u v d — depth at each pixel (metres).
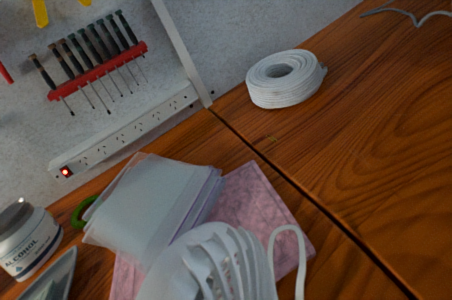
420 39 0.536
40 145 0.545
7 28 0.485
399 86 0.447
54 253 0.450
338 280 0.269
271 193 0.376
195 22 0.627
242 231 0.153
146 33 0.587
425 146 0.344
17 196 0.545
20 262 0.426
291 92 0.515
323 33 0.758
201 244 0.132
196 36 0.634
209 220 0.379
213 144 0.536
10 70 0.499
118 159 0.617
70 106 0.555
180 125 0.651
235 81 0.700
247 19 0.679
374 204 0.306
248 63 0.705
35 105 0.528
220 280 0.123
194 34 0.631
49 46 0.493
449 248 0.274
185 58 0.620
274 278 0.272
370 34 0.640
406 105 0.407
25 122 0.526
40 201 0.565
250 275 0.138
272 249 0.294
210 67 0.664
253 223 0.345
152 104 0.594
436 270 0.266
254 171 0.427
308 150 0.421
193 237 0.142
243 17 0.674
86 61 0.525
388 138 0.370
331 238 0.293
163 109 0.597
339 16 0.802
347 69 0.561
